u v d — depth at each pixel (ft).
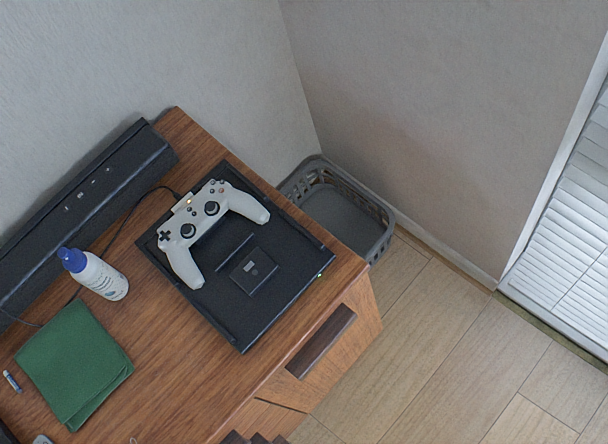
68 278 2.677
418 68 3.105
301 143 4.974
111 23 2.684
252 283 2.610
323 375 3.389
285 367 2.601
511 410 4.312
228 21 3.403
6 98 2.355
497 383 4.443
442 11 2.606
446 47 2.788
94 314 2.578
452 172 3.761
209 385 2.417
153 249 2.743
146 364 2.454
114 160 2.877
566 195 3.182
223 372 2.456
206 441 2.264
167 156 2.955
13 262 2.519
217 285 2.649
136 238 2.825
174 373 2.439
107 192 2.770
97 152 3.026
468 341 4.651
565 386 4.414
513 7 2.276
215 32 3.358
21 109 2.457
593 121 2.488
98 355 2.425
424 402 4.358
